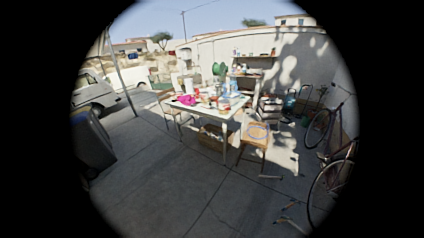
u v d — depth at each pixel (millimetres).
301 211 706
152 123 2327
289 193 875
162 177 1148
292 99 2003
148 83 6256
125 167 1256
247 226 698
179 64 3791
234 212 809
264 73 2314
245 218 755
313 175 976
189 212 826
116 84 5262
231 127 1978
